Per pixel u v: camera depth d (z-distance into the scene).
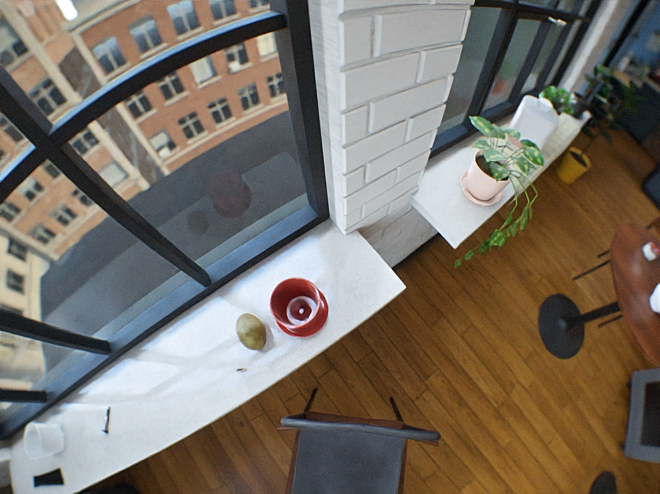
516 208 1.731
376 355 1.317
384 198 0.704
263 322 0.625
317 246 0.718
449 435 1.097
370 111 0.414
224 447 1.083
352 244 0.719
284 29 0.290
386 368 1.286
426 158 0.672
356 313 0.632
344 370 1.284
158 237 0.437
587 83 1.388
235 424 1.146
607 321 1.201
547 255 1.545
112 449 0.441
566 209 1.730
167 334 0.606
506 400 1.151
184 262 0.519
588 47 0.859
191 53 0.240
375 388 1.242
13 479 0.309
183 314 0.633
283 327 0.604
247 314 0.584
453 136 0.879
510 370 1.226
